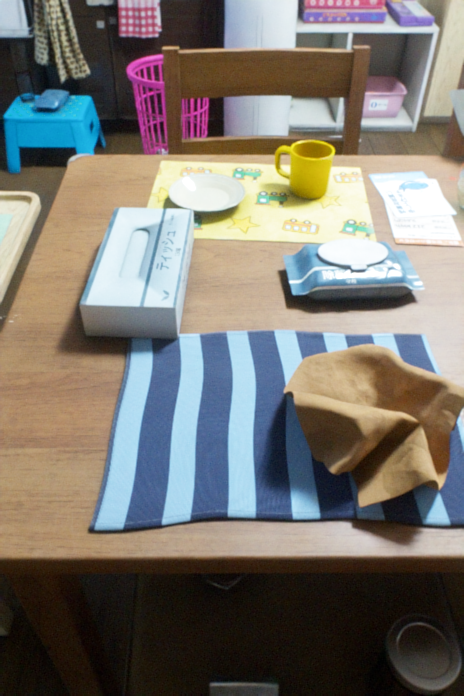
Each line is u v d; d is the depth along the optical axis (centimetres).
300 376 65.0
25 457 59.6
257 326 74.4
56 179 248.5
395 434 57.1
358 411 54.9
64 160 261.3
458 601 119.5
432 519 54.3
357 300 78.3
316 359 66.1
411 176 103.5
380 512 54.8
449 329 74.2
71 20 242.3
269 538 53.2
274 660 70.4
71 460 59.3
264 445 60.6
